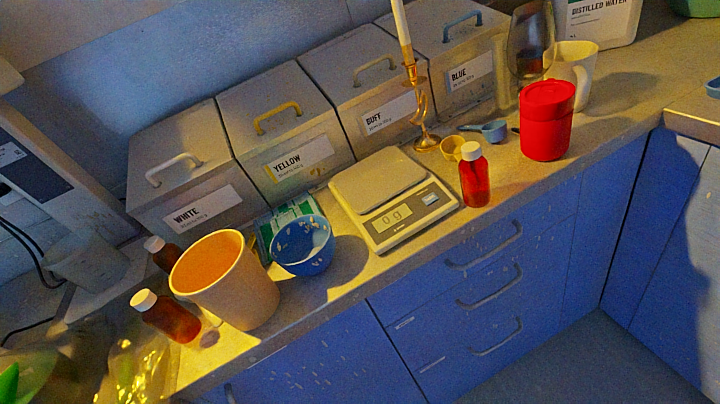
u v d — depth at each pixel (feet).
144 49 2.508
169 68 2.634
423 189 1.951
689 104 1.938
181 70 2.672
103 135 2.697
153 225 2.189
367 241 1.840
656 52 2.416
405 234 1.815
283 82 2.586
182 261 1.645
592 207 2.447
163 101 2.737
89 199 2.381
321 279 1.840
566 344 3.880
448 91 2.543
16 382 1.763
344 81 2.391
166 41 2.535
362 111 2.352
